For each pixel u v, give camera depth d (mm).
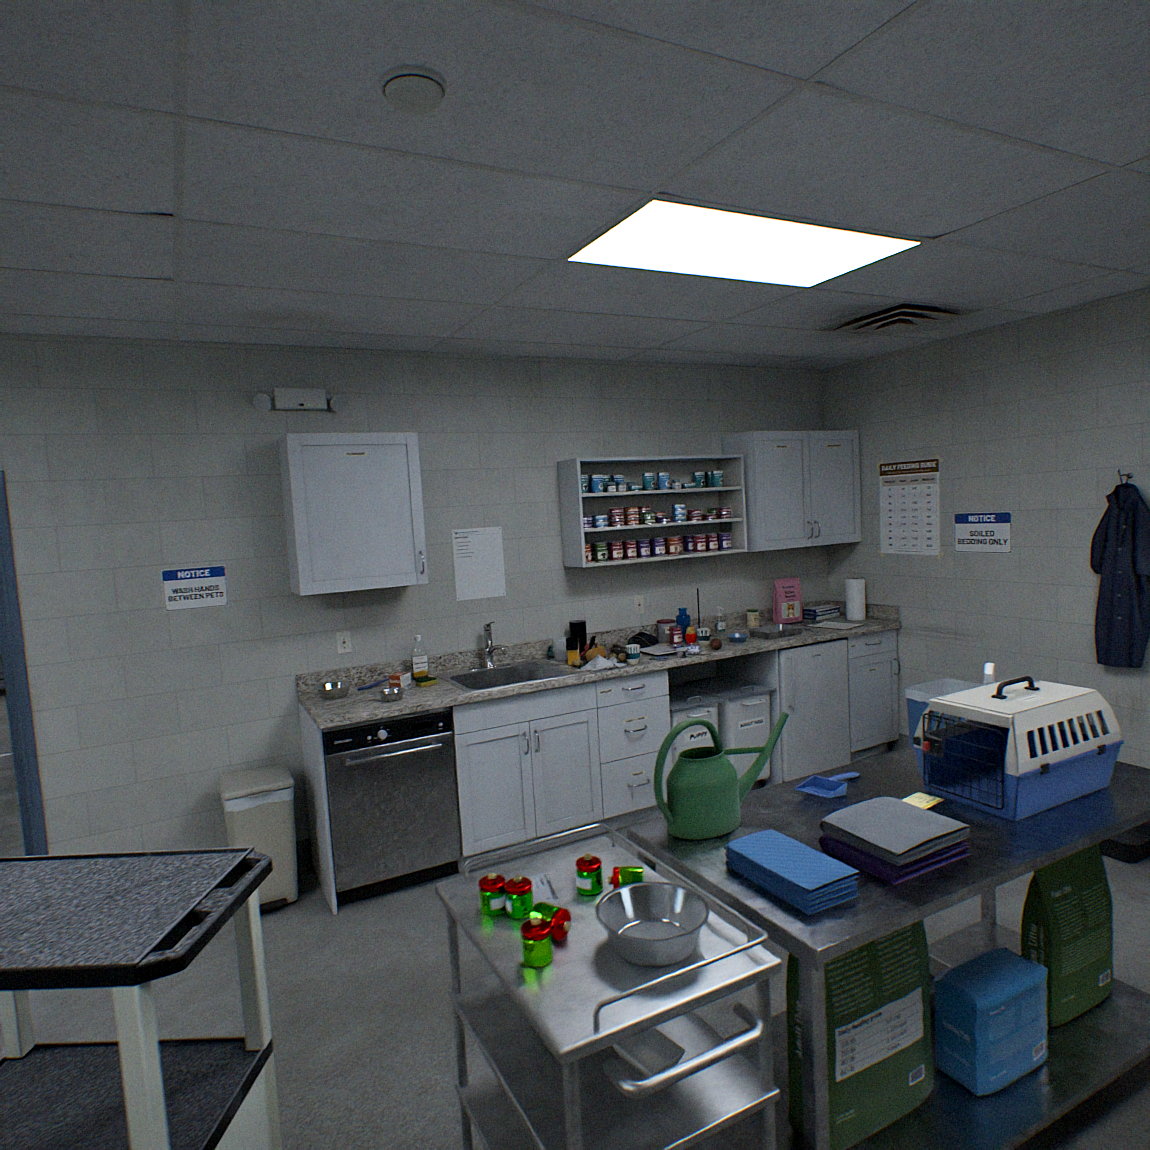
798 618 5219
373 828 3516
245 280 2766
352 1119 2273
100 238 2302
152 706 3607
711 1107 1435
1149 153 2129
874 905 1611
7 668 3459
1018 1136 1848
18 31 1348
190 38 1394
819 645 4731
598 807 4064
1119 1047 2114
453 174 2009
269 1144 1738
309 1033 2669
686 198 2252
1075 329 3931
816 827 2007
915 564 4908
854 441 5181
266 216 2209
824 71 1620
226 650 3743
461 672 4193
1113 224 2701
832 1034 1791
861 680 4944
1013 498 4299
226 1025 2738
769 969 1426
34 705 3394
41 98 1557
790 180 2171
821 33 1490
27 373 3324
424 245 2515
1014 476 4283
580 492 4318
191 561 3654
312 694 3873
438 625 4234
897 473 4965
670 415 4875
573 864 1877
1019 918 3125
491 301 3221
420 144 1837
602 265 2819
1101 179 2291
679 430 4912
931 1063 1975
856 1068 1830
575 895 1725
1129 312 3708
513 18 1391
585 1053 1248
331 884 3456
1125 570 3770
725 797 1988
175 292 2852
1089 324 3870
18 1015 1749
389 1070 2467
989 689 2222
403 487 3785
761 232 2571
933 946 2631
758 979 1415
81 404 3420
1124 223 2698
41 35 1363
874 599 5222
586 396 4590
